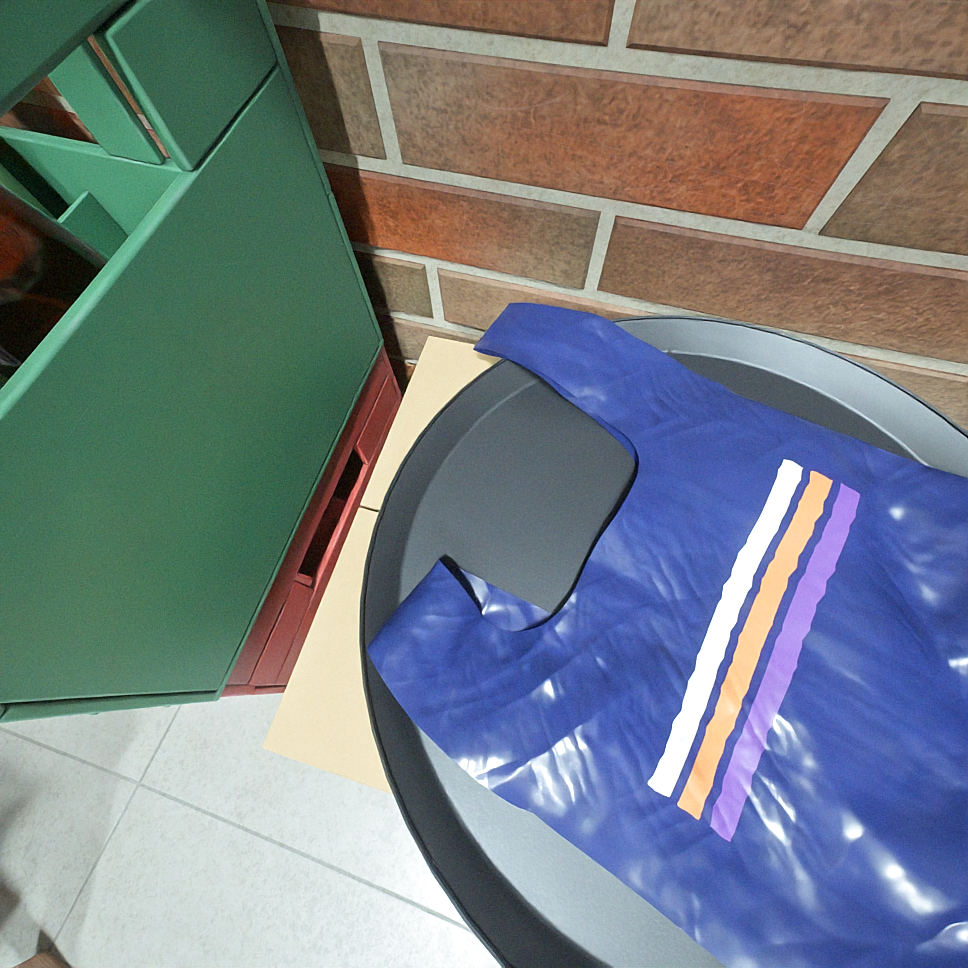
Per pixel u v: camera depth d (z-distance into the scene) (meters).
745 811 0.211
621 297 0.338
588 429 0.295
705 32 0.199
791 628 0.238
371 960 0.472
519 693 0.226
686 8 0.195
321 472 0.357
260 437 0.274
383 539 0.258
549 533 0.269
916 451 0.278
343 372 0.351
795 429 0.277
